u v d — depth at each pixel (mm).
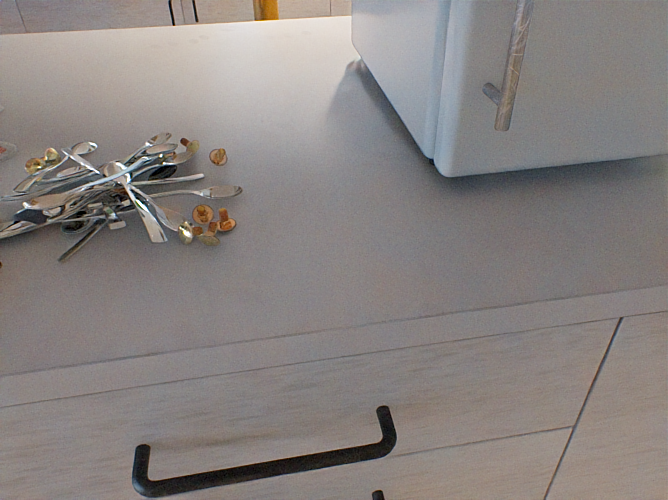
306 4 2227
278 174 566
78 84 779
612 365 484
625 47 458
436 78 496
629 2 435
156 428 426
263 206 517
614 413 534
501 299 409
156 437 433
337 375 427
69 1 2077
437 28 473
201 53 886
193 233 469
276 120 674
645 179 547
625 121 503
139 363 372
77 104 721
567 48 449
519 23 386
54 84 780
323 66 829
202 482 410
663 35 458
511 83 411
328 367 419
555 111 483
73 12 2101
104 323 395
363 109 698
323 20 1035
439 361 438
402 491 555
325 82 776
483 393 476
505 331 420
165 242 442
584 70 464
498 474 569
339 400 446
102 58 870
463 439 516
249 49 900
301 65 834
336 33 966
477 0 413
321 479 514
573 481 607
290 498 525
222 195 525
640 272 432
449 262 446
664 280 424
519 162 510
